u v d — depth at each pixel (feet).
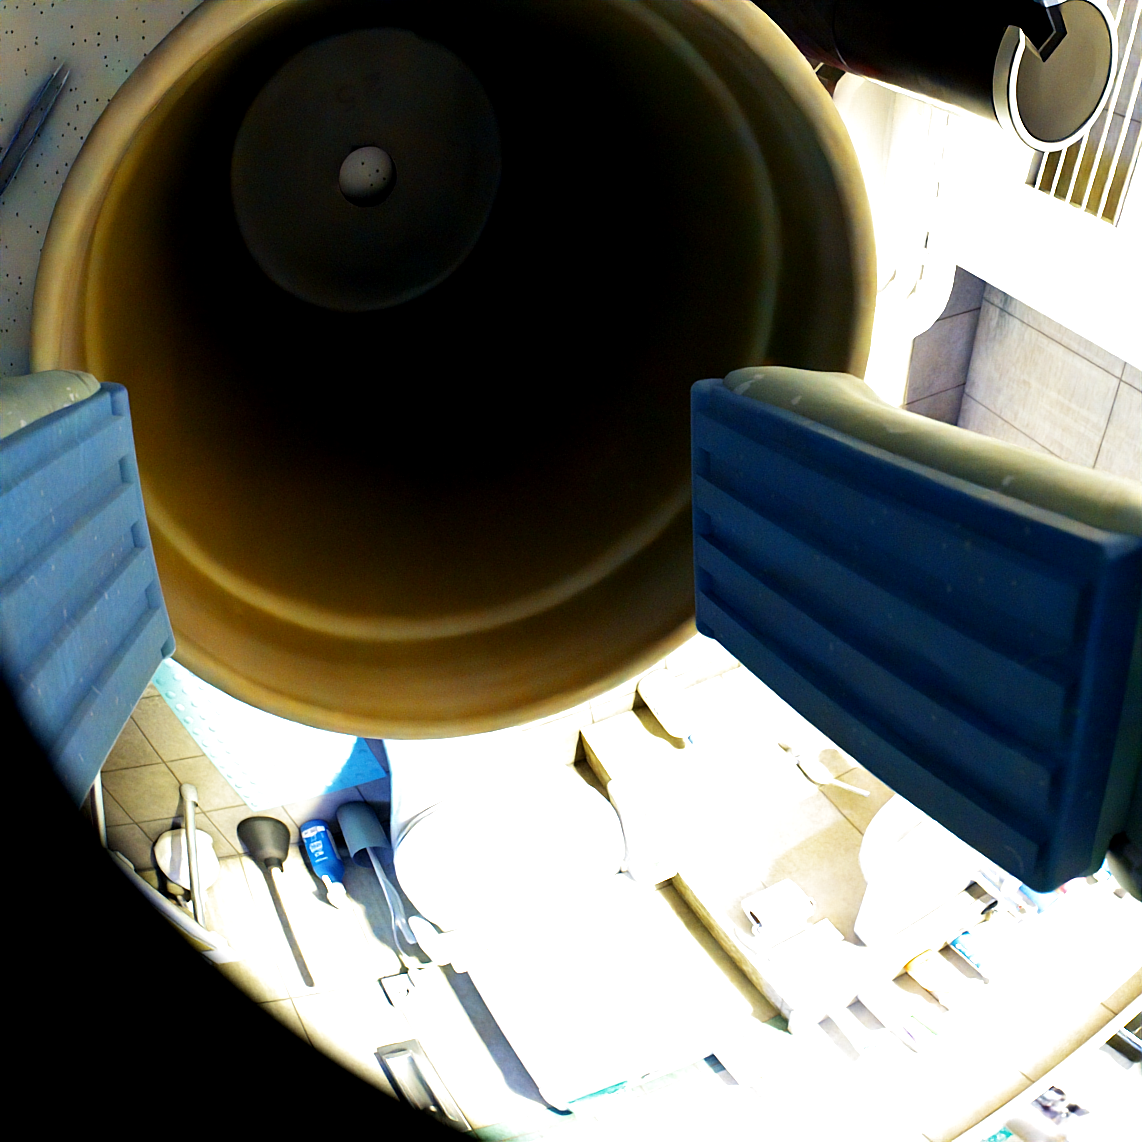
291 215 1.057
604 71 0.939
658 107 0.935
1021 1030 3.964
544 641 0.894
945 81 1.019
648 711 5.895
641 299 1.106
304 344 1.057
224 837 3.721
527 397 1.131
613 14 0.767
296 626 0.709
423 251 1.220
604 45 0.873
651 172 1.034
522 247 1.240
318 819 4.252
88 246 0.452
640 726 5.745
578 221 1.171
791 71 0.722
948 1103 3.389
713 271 1.022
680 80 0.852
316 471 0.908
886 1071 3.629
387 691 0.732
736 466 0.201
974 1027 3.995
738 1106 3.245
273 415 0.904
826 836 5.078
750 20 0.677
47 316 0.380
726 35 0.702
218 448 0.757
